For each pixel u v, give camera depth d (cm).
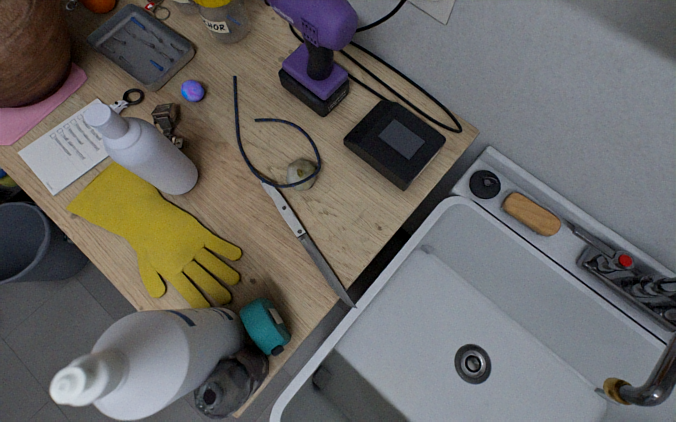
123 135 39.7
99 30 62.8
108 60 62.1
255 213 54.3
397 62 60.7
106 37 64.2
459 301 84.4
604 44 36.0
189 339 30.4
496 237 60.0
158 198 54.4
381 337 82.1
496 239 60.6
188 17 65.9
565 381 79.2
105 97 60.7
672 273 51.7
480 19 43.4
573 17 36.1
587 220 54.2
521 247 56.9
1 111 59.6
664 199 45.1
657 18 31.7
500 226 57.5
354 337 82.1
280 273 51.5
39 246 143.5
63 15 54.3
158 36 64.4
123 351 26.0
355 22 42.0
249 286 50.9
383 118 54.1
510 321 83.0
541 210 54.9
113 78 61.9
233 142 58.0
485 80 50.2
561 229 57.2
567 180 54.1
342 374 79.8
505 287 72.6
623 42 34.8
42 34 49.9
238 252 51.6
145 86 59.3
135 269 51.8
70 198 55.2
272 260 52.1
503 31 42.5
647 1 31.3
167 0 67.1
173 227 52.7
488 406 77.7
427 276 86.2
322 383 75.8
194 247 51.8
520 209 55.0
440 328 82.6
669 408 63.1
